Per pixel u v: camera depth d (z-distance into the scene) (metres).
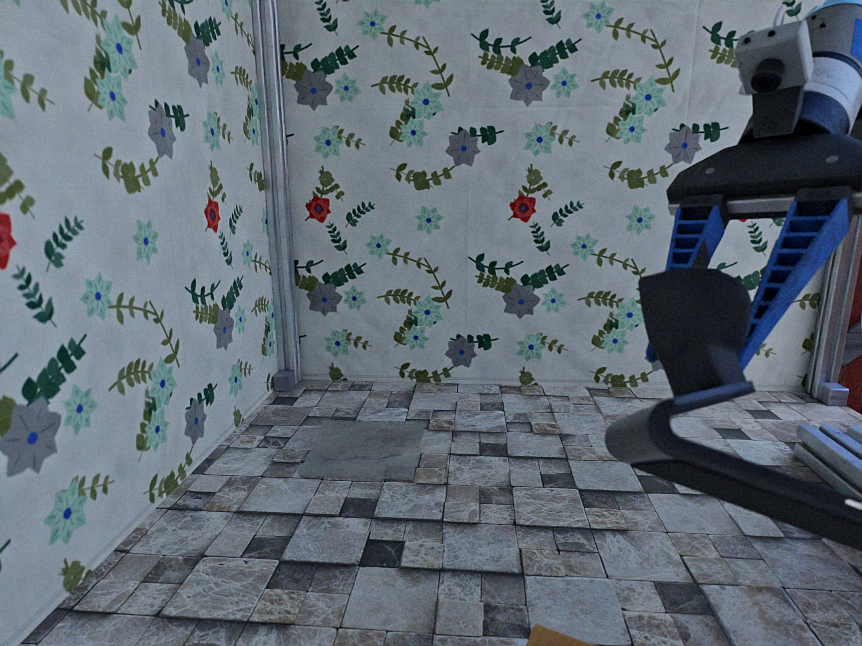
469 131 0.833
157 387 0.572
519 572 0.473
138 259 0.536
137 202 0.533
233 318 0.749
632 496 0.588
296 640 0.403
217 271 0.701
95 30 0.472
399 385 0.923
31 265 0.408
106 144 0.488
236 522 0.547
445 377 0.931
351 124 0.846
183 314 0.621
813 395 0.858
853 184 0.322
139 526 0.541
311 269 0.907
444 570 0.476
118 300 0.507
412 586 0.457
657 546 0.506
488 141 0.834
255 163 0.815
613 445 0.297
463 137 0.836
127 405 0.523
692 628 0.412
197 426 0.656
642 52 0.786
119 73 0.504
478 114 0.826
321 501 0.582
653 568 0.477
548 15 0.786
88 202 0.466
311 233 0.892
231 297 0.742
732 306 0.251
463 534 0.525
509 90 0.814
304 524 0.543
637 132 0.812
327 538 0.521
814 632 0.408
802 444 0.667
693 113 0.800
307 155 0.863
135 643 0.402
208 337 0.680
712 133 0.804
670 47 0.782
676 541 0.513
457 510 0.565
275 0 0.804
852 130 0.428
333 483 0.618
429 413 0.808
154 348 0.566
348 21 0.811
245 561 0.489
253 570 0.478
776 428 0.750
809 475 0.628
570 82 0.804
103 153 0.484
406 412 0.812
